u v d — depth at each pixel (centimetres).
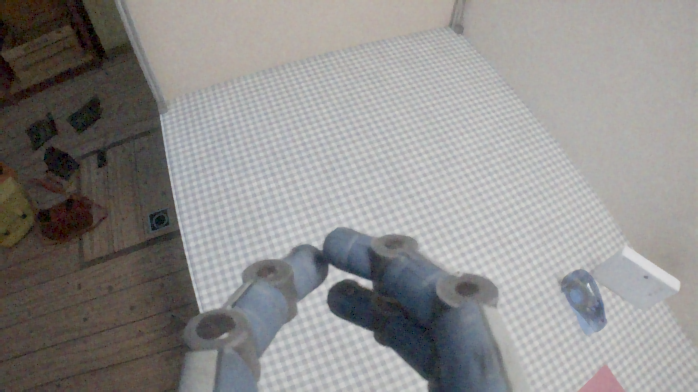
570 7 60.4
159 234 151.6
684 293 53.5
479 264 62.5
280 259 15.1
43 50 185.4
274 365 53.8
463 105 81.1
